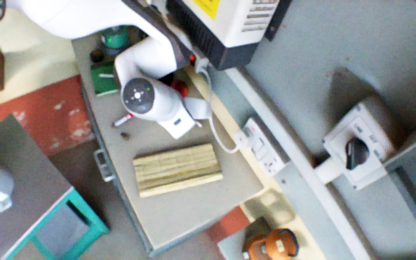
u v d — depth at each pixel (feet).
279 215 2.336
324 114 1.435
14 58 2.596
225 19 1.403
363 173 1.061
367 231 1.355
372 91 1.089
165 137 2.460
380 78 1.022
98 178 4.807
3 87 2.215
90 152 5.059
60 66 3.215
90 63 2.769
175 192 2.187
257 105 1.856
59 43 2.892
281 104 1.746
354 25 1.036
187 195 2.196
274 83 1.730
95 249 4.057
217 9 1.426
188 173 2.284
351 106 1.240
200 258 4.415
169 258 4.297
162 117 1.728
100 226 3.572
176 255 4.356
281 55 1.569
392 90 0.983
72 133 4.643
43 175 2.070
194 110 2.095
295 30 1.384
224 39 1.490
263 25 1.486
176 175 2.250
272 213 2.436
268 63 1.705
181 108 1.906
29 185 1.979
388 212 1.179
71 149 4.983
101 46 2.873
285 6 1.346
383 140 0.915
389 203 1.163
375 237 1.301
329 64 1.272
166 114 1.728
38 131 3.986
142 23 1.276
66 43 2.965
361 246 1.335
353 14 1.013
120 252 4.148
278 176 2.062
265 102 1.791
